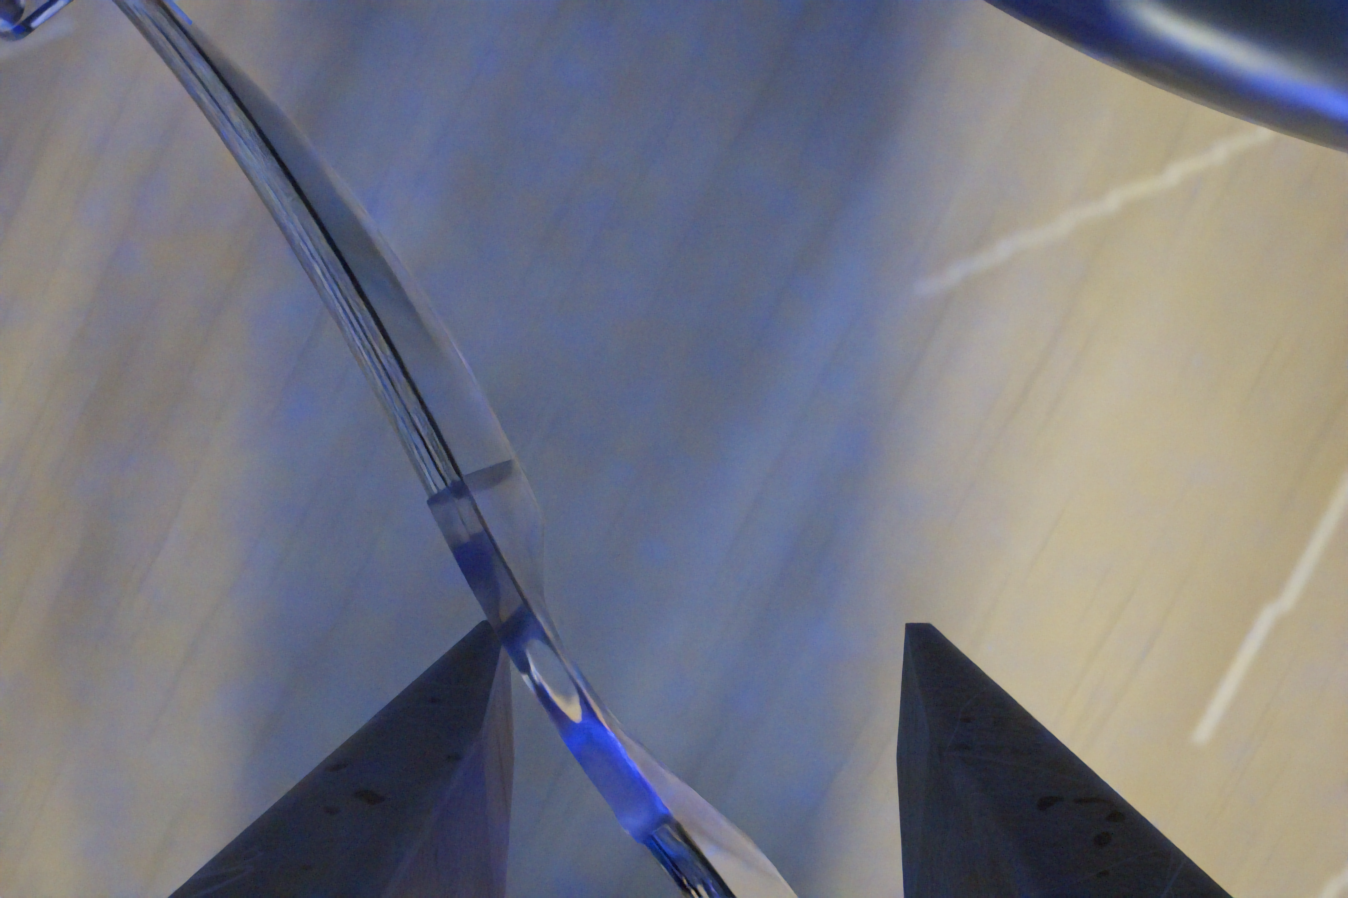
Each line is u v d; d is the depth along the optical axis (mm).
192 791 217
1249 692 219
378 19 206
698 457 213
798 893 220
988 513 215
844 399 213
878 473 214
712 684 217
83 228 208
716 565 215
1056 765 105
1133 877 94
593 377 212
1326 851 222
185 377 211
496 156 209
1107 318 213
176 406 211
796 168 210
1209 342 214
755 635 216
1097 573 216
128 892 218
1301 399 215
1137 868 95
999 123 210
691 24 208
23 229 208
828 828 219
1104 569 216
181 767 216
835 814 219
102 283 209
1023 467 215
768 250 211
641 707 217
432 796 102
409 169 209
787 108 209
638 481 214
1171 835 221
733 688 217
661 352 212
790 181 210
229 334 210
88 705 215
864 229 211
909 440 214
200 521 213
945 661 118
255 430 212
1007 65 209
